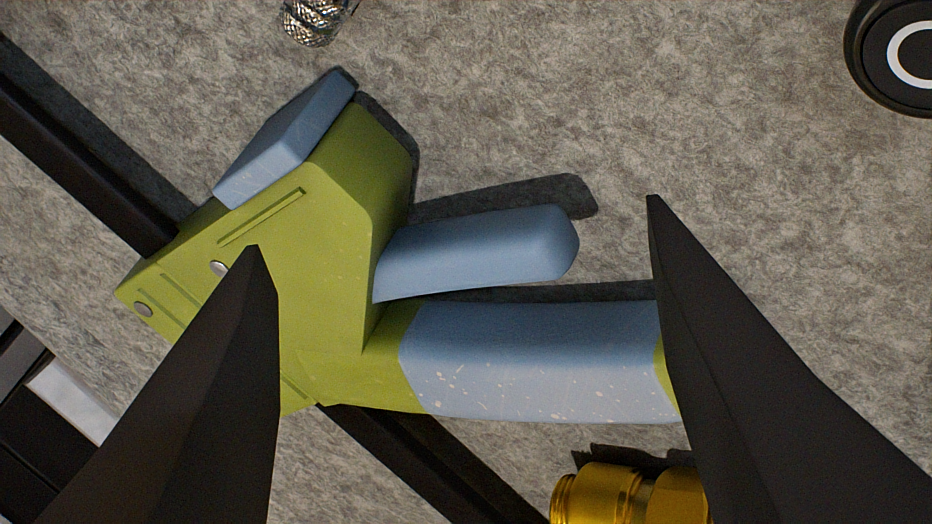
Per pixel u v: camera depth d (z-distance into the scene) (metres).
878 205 0.274
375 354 0.345
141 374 0.462
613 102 0.283
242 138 0.343
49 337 0.470
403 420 0.413
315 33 0.280
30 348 1.346
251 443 0.148
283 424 0.447
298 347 0.358
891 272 0.286
